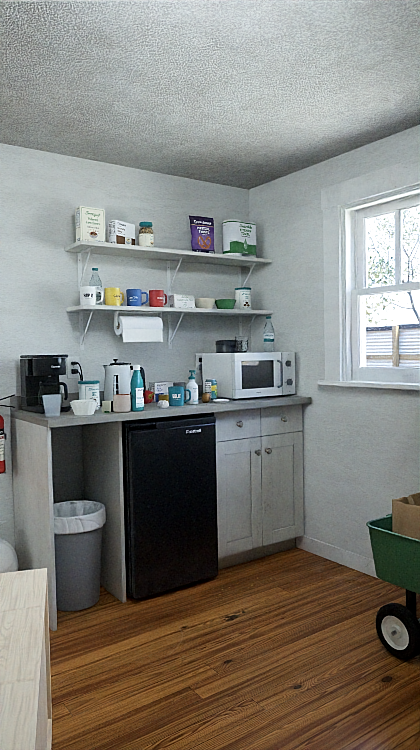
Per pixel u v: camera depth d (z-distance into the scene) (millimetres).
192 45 1909
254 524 3120
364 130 2684
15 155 2797
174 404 2856
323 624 2442
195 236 3269
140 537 2656
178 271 3352
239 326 3614
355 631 2377
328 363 3120
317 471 3248
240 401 3066
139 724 1810
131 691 1987
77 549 2585
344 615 2521
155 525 2700
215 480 2896
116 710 1883
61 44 1887
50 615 2446
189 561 2817
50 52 1935
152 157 3000
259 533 3142
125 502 2698
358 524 3019
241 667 2124
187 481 2799
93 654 2235
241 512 3076
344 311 3044
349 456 3050
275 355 3234
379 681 2017
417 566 2078
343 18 1769
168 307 3060
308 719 1818
